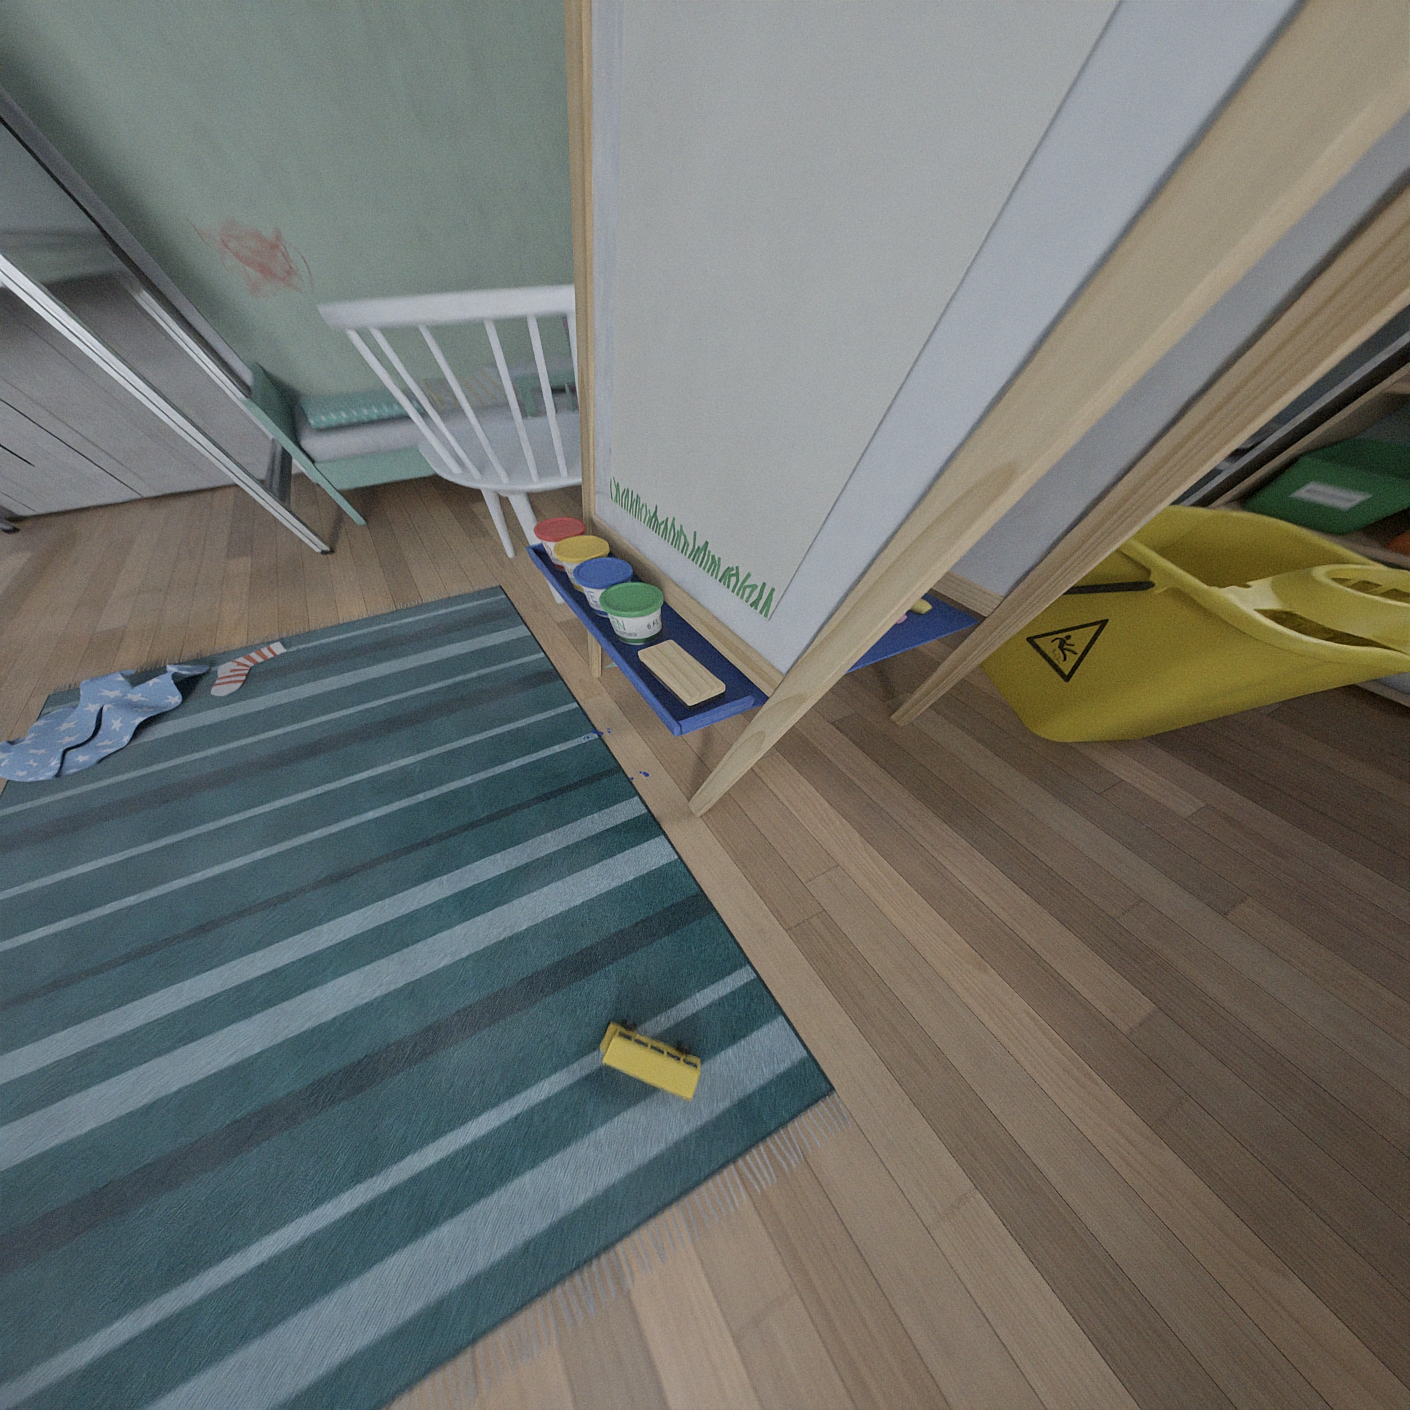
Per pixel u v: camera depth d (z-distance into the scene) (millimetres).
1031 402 161
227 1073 526
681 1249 433
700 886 667
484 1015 561
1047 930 622
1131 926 624
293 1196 458
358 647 1065
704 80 219
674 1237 438
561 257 1563
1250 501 870
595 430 482
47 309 787
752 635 386
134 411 1472
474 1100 506
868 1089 511
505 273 1538
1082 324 142
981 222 155
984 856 696
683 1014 559
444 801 773
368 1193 459
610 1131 487
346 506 1445
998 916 635
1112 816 739
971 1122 491
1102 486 307
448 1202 453
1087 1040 538
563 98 1268
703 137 232
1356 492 759
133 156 1078
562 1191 457
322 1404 376
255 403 1142
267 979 592
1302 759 810
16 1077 527
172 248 1214
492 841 721
